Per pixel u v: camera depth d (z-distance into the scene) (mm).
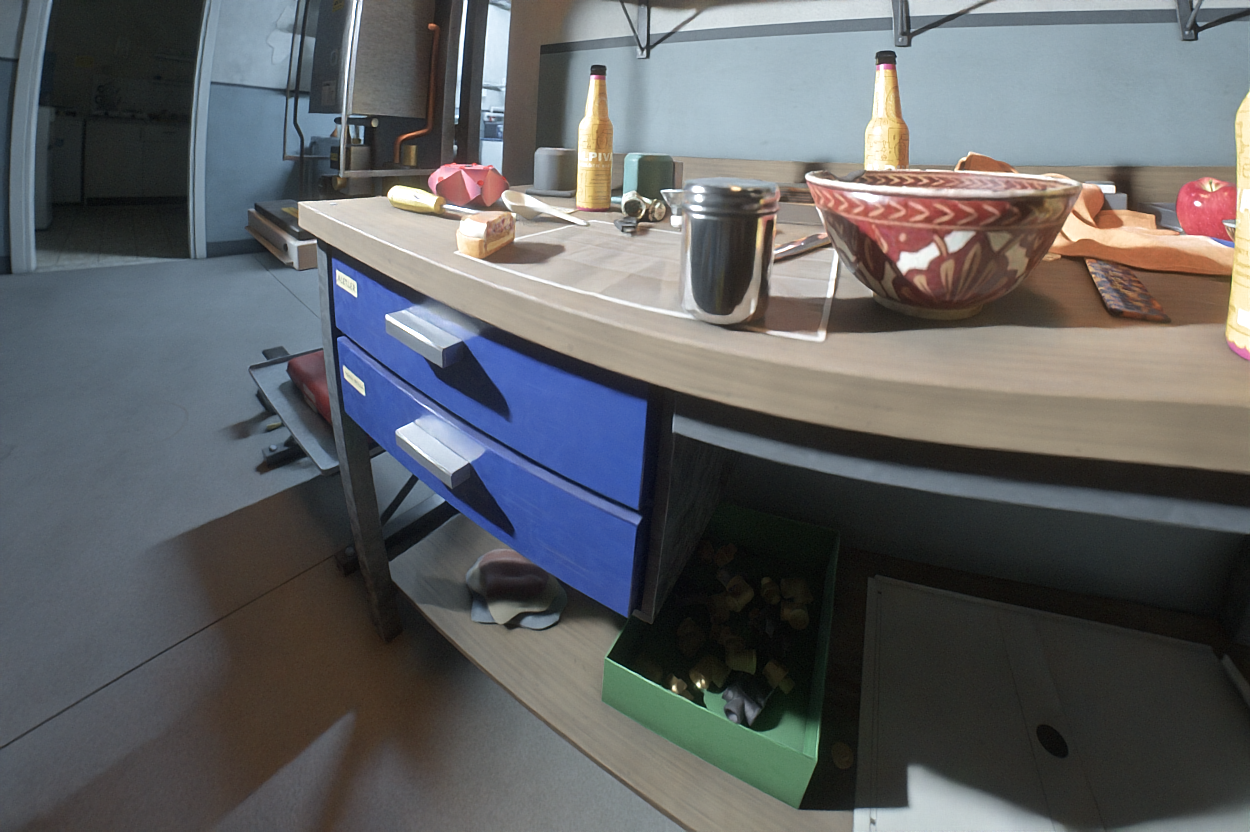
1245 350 97
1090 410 114
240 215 2481
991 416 138
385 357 424
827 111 746
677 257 403
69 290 1321
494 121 4593
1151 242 250
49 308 1129
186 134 3518
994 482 144
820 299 278
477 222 381
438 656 452
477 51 1004
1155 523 320
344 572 574
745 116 830
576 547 272
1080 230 328
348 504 494
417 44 1007
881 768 218
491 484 326
